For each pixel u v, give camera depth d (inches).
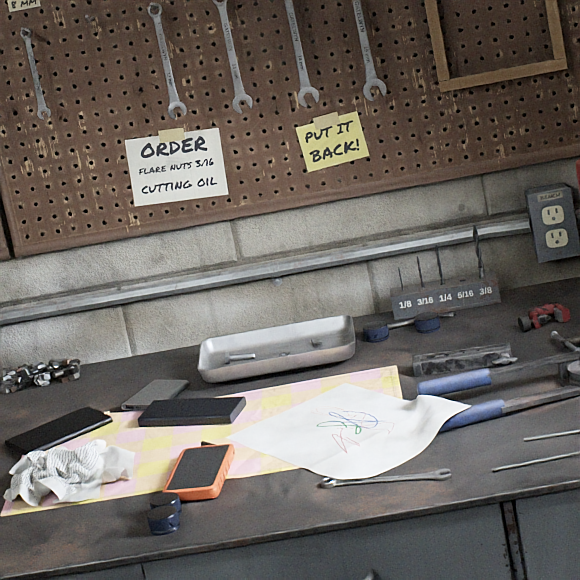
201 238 103.23
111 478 83.58
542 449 78.56
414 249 101.99
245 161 101.20
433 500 75.53
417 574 76.97
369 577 76.06
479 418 82.94
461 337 95.65
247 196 101.61
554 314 95.08
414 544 76.68
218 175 101.40
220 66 100.13
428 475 77.89
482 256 102.86
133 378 99.76
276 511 77.70
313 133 100.70
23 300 104.53
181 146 101.13
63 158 101.54
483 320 97.70
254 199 101.63
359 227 102.78
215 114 100.70
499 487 75.47
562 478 75.05
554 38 98.06
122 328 104.54
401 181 101.11
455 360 90.41
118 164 101.50
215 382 94.90
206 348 99.48
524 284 103.12
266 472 82.29
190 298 104.04
